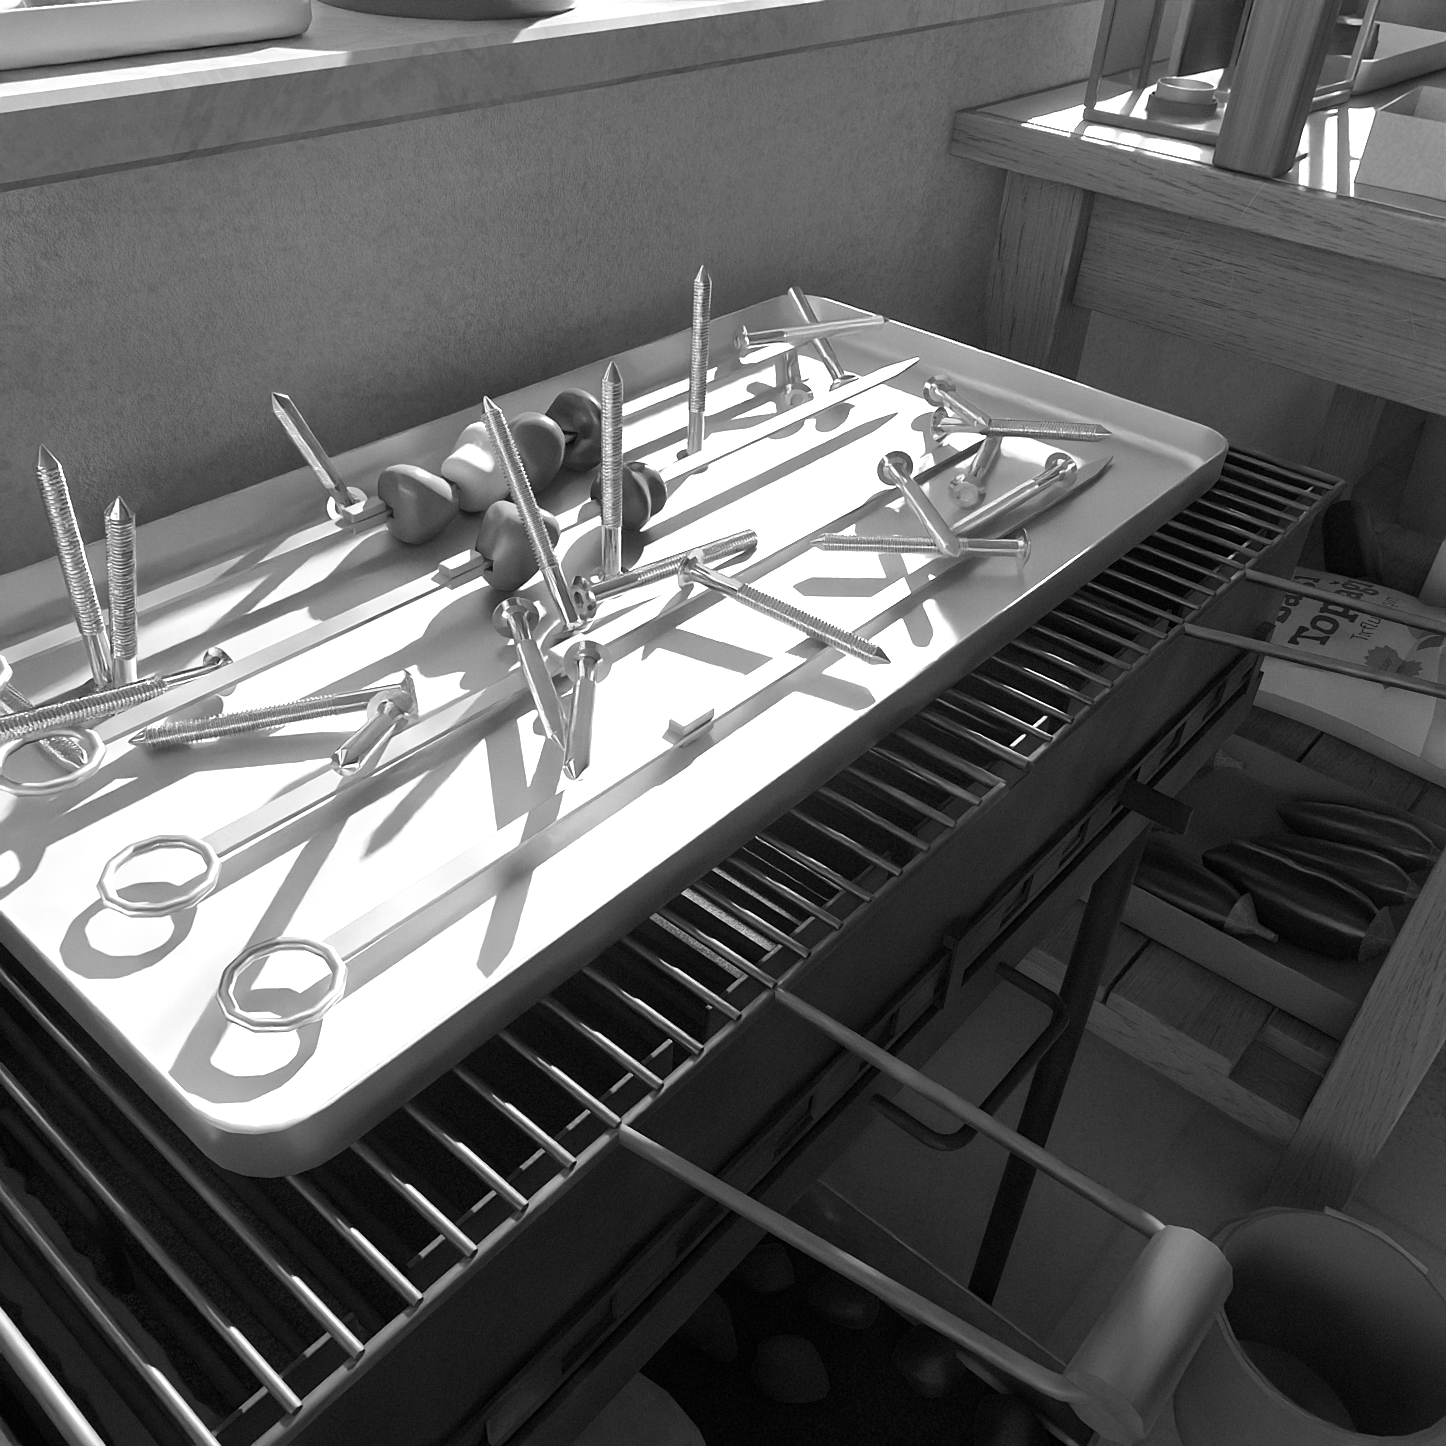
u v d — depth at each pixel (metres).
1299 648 1.517
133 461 0.542
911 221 0.911
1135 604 0.523
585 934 0.339
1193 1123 1.265
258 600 0.480
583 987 0.488
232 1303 0.425
